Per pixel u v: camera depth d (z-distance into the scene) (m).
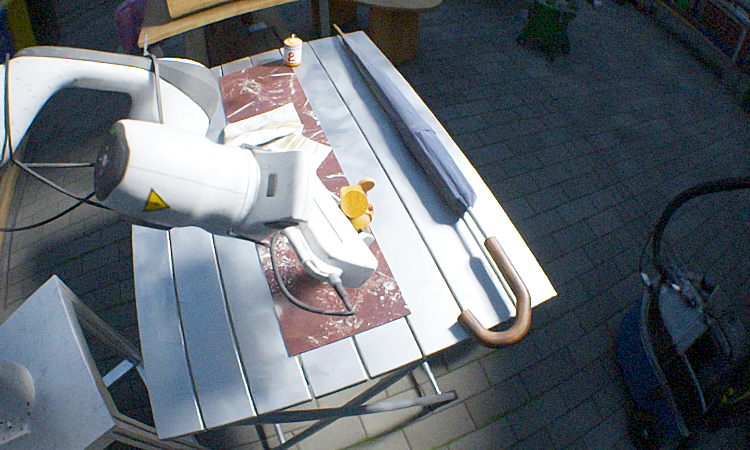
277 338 0.529
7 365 0.509
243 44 1.499
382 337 0.530
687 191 0.835
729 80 2.531
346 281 0.418
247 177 0.358
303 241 0.400
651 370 0.920
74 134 1.888
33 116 0.263
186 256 0.600
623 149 1.763
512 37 2.347
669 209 0.922
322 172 0.688
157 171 0.294
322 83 0.841
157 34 0.934
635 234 1.467
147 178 0.290
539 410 1.103
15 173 1.711
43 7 2.343
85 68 0.288
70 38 2.818
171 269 0.588
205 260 0.596
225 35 1.556
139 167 0.284
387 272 0.581
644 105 2.016
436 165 0.641
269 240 0.613
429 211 0.645
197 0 0.937
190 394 0.480
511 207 1.541
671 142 1.831
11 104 0.226
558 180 1.626
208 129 0.766
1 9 1.566
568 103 1.950
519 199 1.564
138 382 1.146
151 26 0.976
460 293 0.565
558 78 2.089
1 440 0.466
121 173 0.281
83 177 1.680
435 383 1.096
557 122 1.849
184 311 0.548
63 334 0.629
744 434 0.894
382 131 0.750
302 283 0.572
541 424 1.076
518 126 1.817
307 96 0.815
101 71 0.303
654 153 1.763
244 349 0.519
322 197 0.477
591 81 2.105
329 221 0.439
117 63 0.314
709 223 1.502
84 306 0.808
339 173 0.687
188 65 0.373
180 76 0.362
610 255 1.412
